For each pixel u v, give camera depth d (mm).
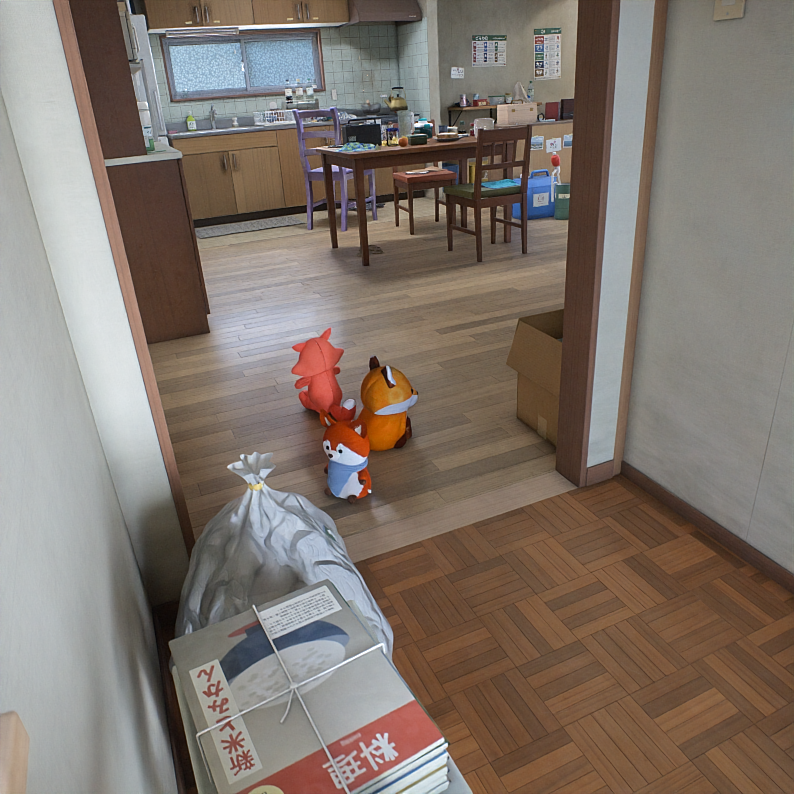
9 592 416
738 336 1390
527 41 6935
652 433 1712
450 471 1932
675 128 1416
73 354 1108
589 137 1453
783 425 1335
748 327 1361
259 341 3040
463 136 4273
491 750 1114
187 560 1391
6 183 807
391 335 3008
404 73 6400
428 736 626
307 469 1989
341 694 679
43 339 817
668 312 1562
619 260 1565
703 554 1534
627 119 1422
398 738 627
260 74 6061
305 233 5284
